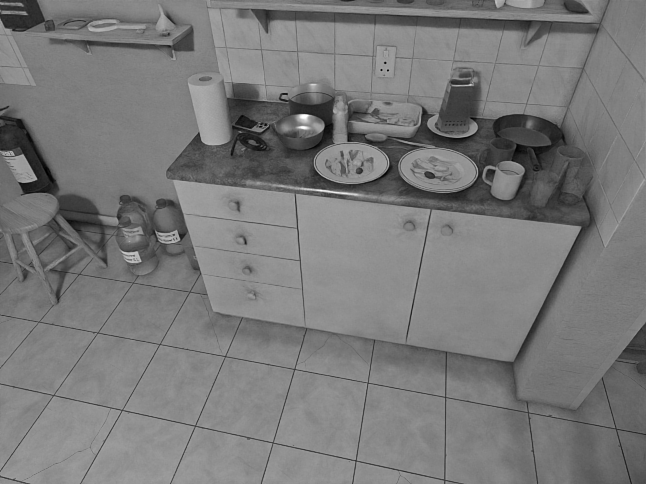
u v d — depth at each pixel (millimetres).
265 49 1775
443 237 1495
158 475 1642
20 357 2032
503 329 1744
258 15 1600
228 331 2115
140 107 2094
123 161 2351
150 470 1655
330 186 1444
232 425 1776
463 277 1600
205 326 2140
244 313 2056
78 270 2438
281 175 1497
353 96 1829
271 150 1618
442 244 1516
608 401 1817
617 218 1181
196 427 1773
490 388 1870
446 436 1726
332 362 1979
